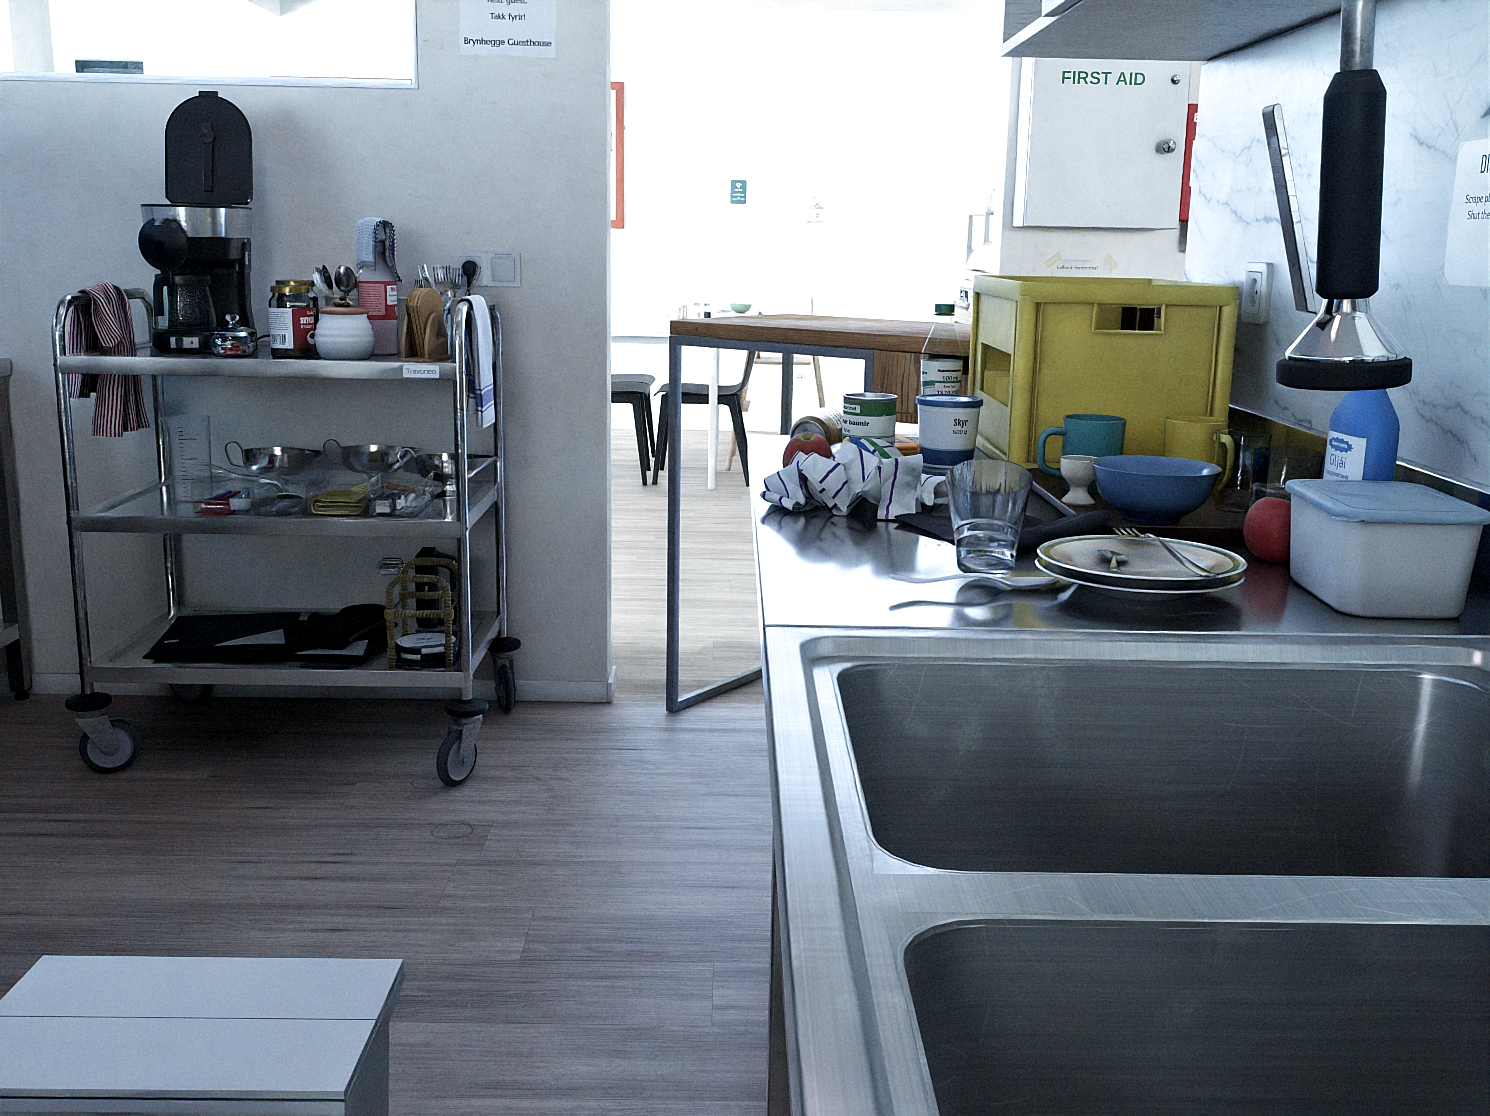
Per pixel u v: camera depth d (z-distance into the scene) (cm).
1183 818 118.3
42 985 145.0
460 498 298.6
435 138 337.6
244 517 299.4
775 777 87.3
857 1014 60.4
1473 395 141.6
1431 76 151.2
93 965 149.1
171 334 308.7
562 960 236.1
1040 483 191.4
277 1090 128.1
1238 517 170.2
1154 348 194.0
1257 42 204.3
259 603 361.3
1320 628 123.1
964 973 72.6
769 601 128.5
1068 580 131.0
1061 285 191.3
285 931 244.0
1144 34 198.2
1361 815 118.4
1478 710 113.1
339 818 291.3
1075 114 323.7
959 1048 73.3
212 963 150.0
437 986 227.2
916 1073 58.5
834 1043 58.1
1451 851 115.8
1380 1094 74.2
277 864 269.6
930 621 122.8
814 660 115.6
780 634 117.9
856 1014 60.4
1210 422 188.2
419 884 262.5
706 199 856.3
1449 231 146.6
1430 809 117.1
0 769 313.8
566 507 356.9
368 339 299.5
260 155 338.0
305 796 302.2
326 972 148.6
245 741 333.9
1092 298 191.8
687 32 835.8
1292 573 139.5
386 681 307.0
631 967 234.3
